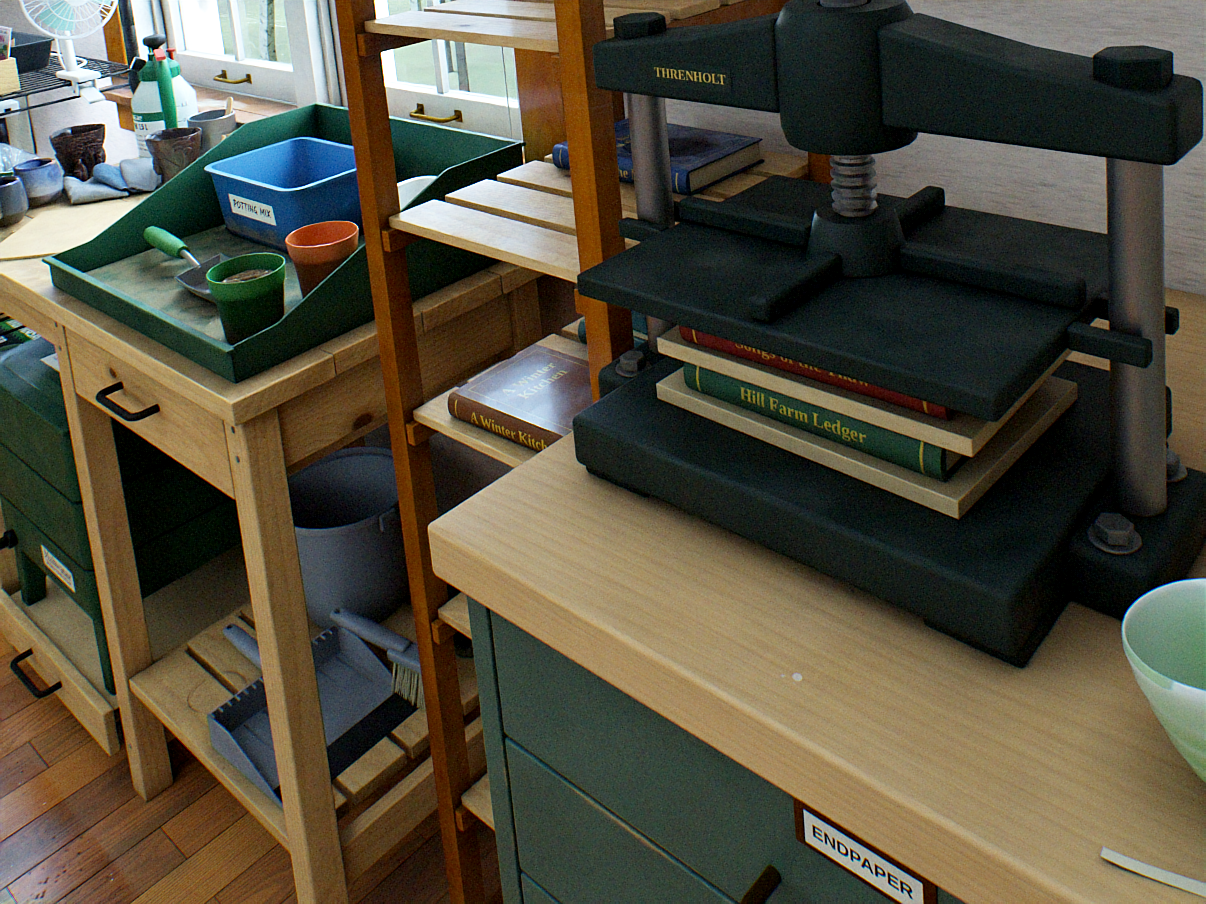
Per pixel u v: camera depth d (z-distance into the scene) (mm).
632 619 678
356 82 1164
